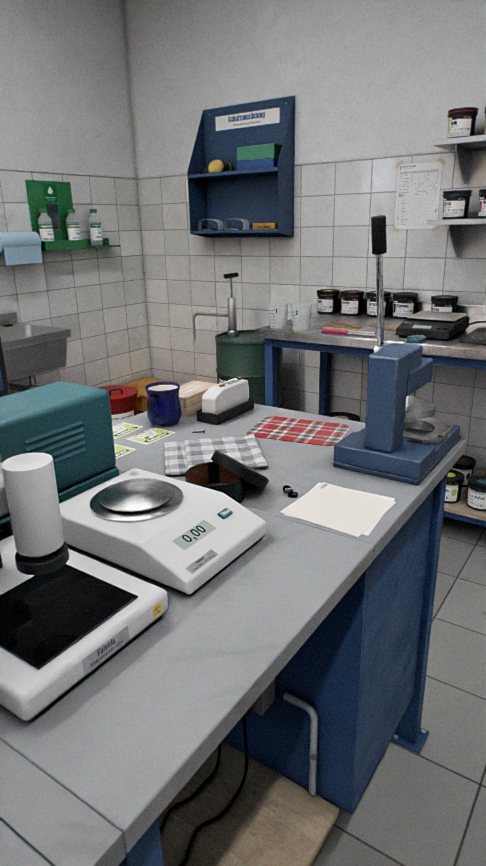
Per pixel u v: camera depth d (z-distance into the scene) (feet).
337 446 3.858
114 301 12.241
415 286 9.556
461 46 8.217
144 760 1.795
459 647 6.387
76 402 3.270
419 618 4.708
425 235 9.233
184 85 10.891
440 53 8.387
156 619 2.440
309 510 3.327
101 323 12.051
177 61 10.827
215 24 10.193
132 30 11.180
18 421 2.976
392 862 4.259
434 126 8.708
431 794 4.757
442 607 7.055
